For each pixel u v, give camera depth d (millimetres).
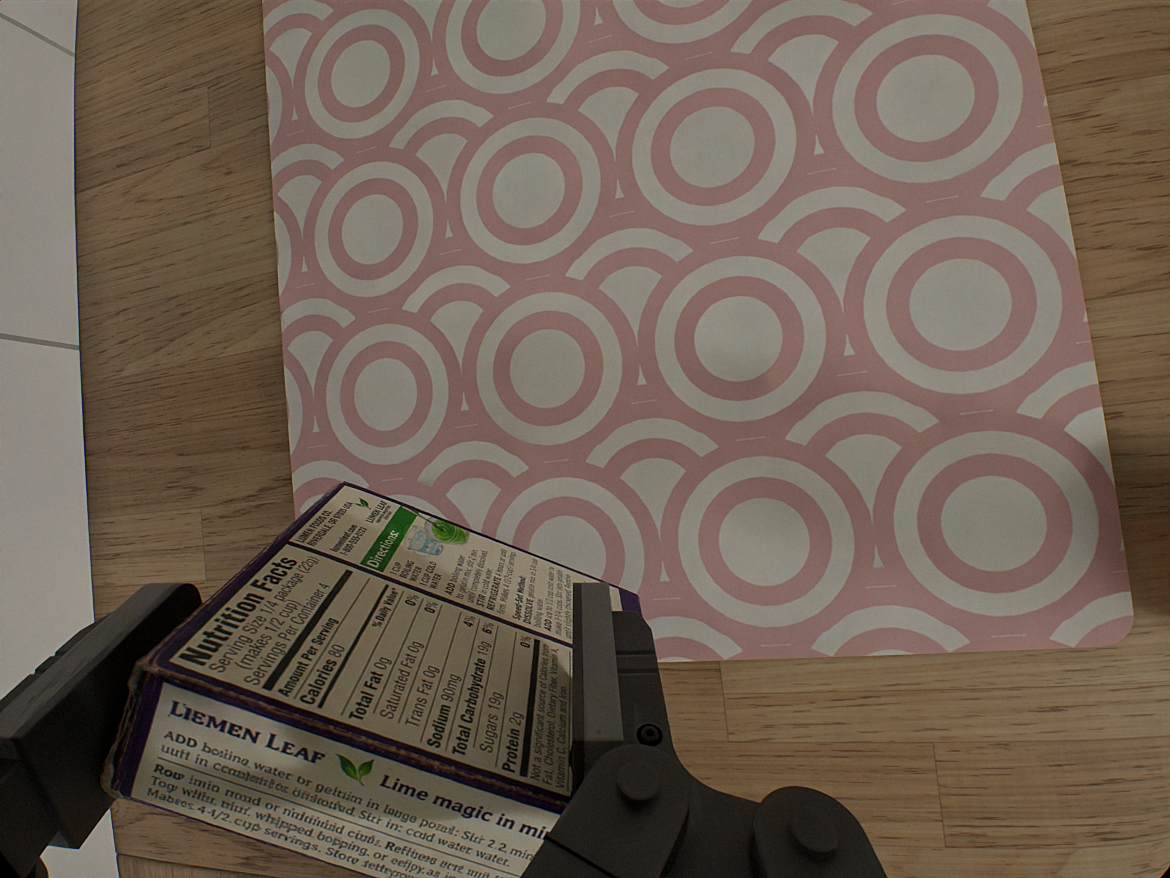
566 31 272
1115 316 213
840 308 236
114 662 86
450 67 287
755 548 241
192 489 324
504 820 85
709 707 246
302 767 81
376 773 82
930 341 226
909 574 225
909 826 224
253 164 322
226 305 323
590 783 66
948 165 227
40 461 323
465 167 283
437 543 135
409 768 82
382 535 127
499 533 271
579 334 264
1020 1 222
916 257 229
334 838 85
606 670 84
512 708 98
